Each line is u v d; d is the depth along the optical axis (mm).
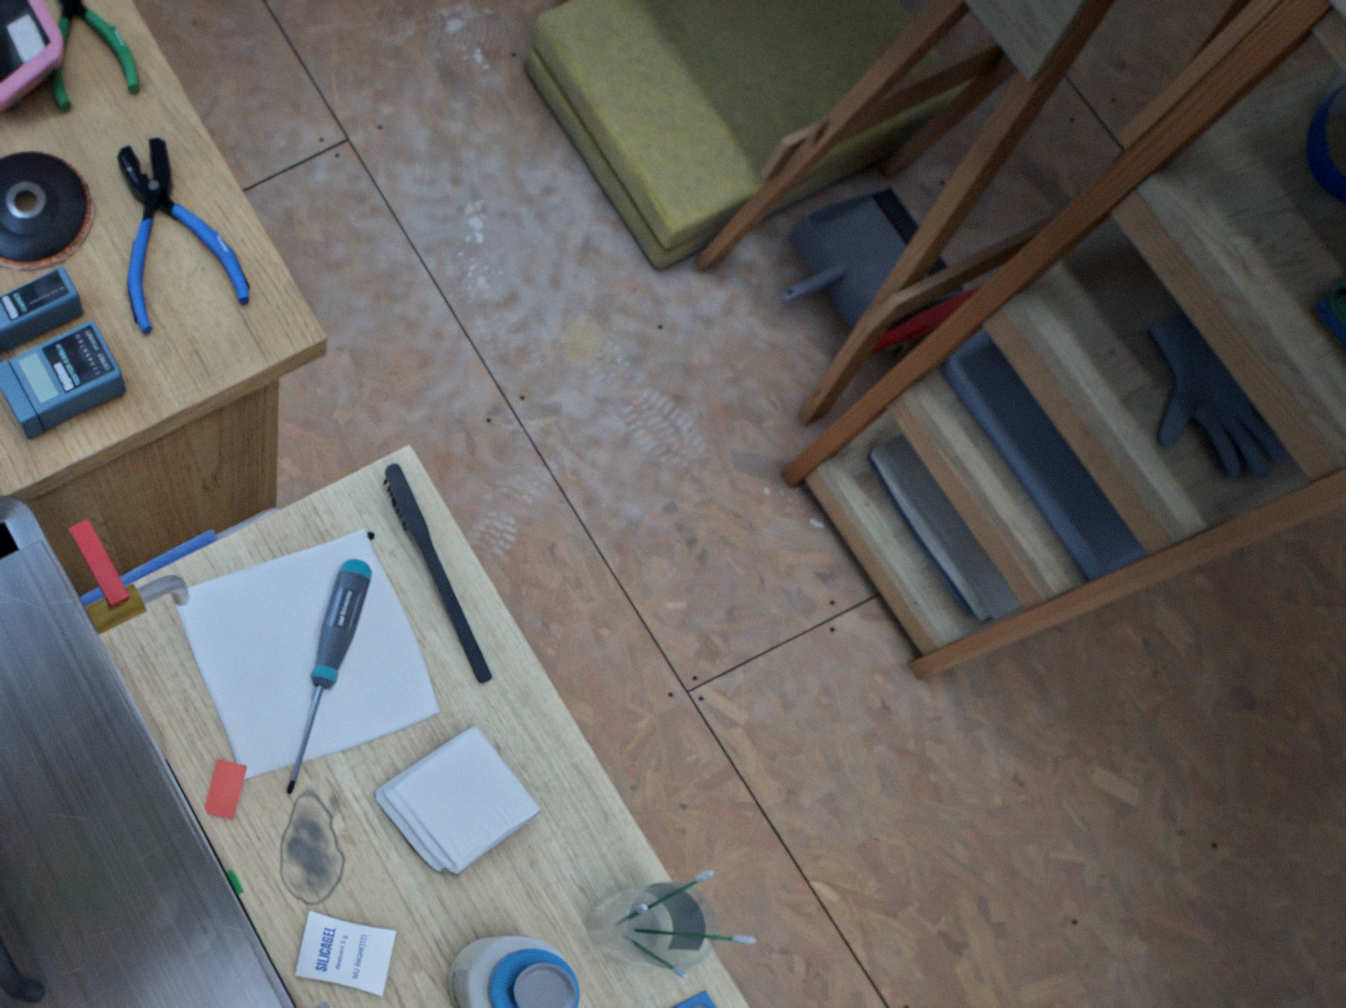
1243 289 913
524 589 1557
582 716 1522
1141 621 1516
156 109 855
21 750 357
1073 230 1017
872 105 1263
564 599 1552
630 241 1644
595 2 1602
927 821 1479
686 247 1598
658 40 1587
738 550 1555
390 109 1698
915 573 1457
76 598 370
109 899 348
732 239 1543
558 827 597
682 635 1537
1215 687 1496
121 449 823
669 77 1576
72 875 349
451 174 1675
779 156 1369
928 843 1474
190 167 845
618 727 1517
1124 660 1507
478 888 593
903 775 1491
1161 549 1096
